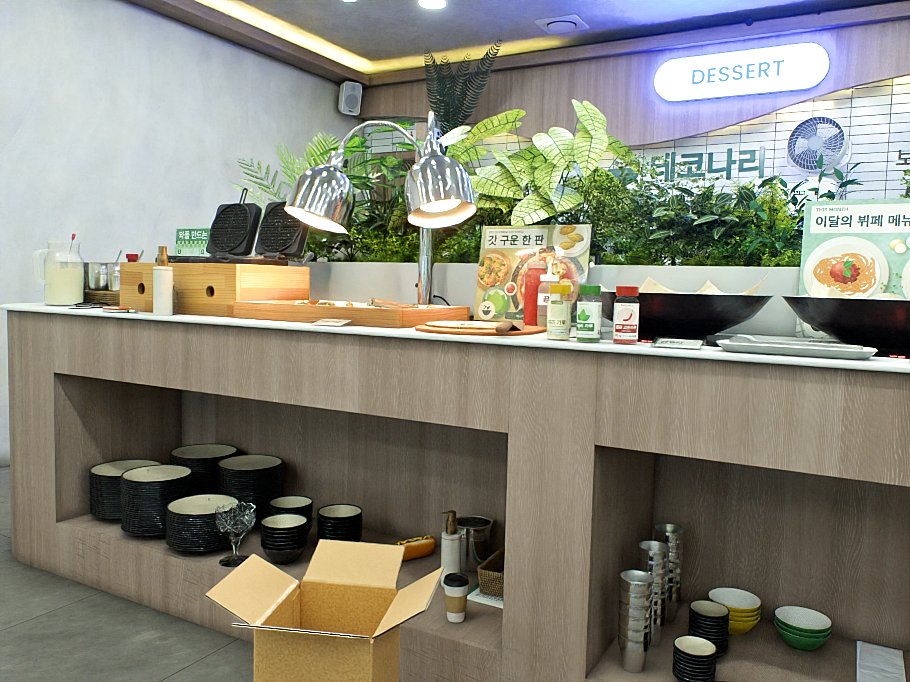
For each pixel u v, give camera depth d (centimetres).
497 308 229.6
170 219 470.3
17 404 257.0
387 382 180.1
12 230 384.9
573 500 158.1
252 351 201.3
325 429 257.3
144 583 228.6
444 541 203.9
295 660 126.3
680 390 145.9
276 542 213.9
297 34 535.4
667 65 491.4
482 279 233.2
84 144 416.8
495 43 544.2
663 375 147.4
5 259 382.7
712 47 483.8
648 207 216.3
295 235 250.4
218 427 282.9
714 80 477.4
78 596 234.3
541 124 544.5
